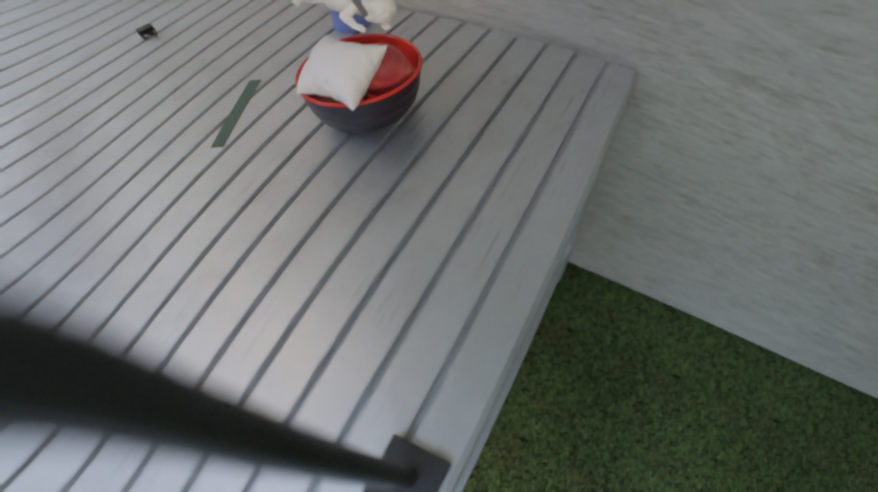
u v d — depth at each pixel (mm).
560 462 1018
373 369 395
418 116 574
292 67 643
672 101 704
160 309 427
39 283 434
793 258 844
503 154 537
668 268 1092
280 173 520
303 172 520
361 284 440
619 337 1187
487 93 602
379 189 505
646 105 738
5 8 769
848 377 1067
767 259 888
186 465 342
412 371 395
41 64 668
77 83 644
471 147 560
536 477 1000
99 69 665
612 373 1134
